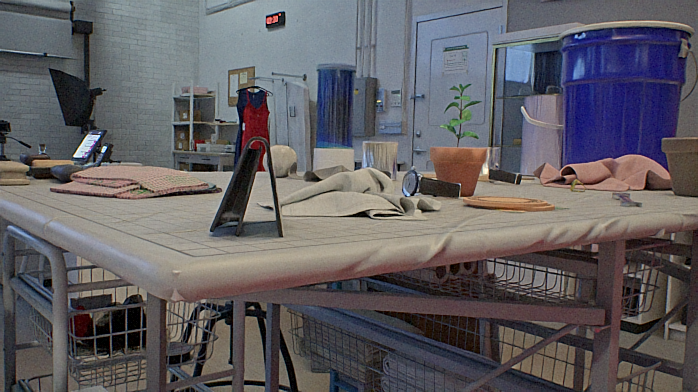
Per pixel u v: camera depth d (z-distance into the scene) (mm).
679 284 3507
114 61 7953
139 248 395
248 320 3608
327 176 1205
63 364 926
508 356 3107
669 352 3245
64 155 7658
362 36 5916
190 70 8608
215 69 8300
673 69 1445
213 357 2966
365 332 1228
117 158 8068
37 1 7222
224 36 8087
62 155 7644
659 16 3824
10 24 7047
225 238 447
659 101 1447
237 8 7810
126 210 607
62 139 7630
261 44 7393
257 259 380
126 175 789
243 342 1120
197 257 370
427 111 5342
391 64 5677
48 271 1238
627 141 1458
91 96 6540
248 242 432
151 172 809
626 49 1435
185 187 794
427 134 5348
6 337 1200
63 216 546
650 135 1454
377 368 1367
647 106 1444
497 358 1459
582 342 1179
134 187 755
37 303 1026
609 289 834
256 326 3494
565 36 1558
